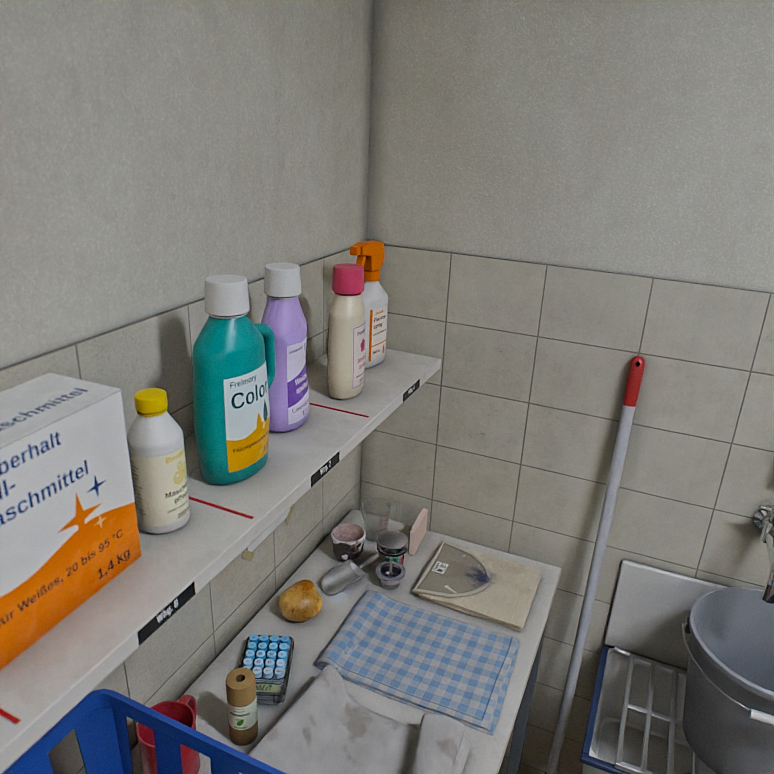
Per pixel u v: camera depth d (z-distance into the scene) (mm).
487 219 1316
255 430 857
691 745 1233
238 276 815
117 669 931
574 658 1449
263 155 1036
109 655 584
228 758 717
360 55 1261
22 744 506
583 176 1215
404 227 1395
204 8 852
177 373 936
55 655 578
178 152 861
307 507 1409
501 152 1262
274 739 943
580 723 1628
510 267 1323
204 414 813
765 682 1302
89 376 787
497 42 1199
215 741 727
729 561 1333
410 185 1359
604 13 1113
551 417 1393
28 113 653
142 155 805
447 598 1310
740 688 1080
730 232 1144
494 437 1464
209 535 756
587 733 1281
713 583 1358
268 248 1099
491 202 1302
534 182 1255
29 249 685
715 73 1075
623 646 1489
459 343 1425
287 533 1345
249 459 863
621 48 1120
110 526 661
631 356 1281
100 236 769
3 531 539
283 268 935
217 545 739
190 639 1090
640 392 1297
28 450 549
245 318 817
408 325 1461
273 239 1107
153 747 884
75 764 884
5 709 522
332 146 1230
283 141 1079
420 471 1576
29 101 652
